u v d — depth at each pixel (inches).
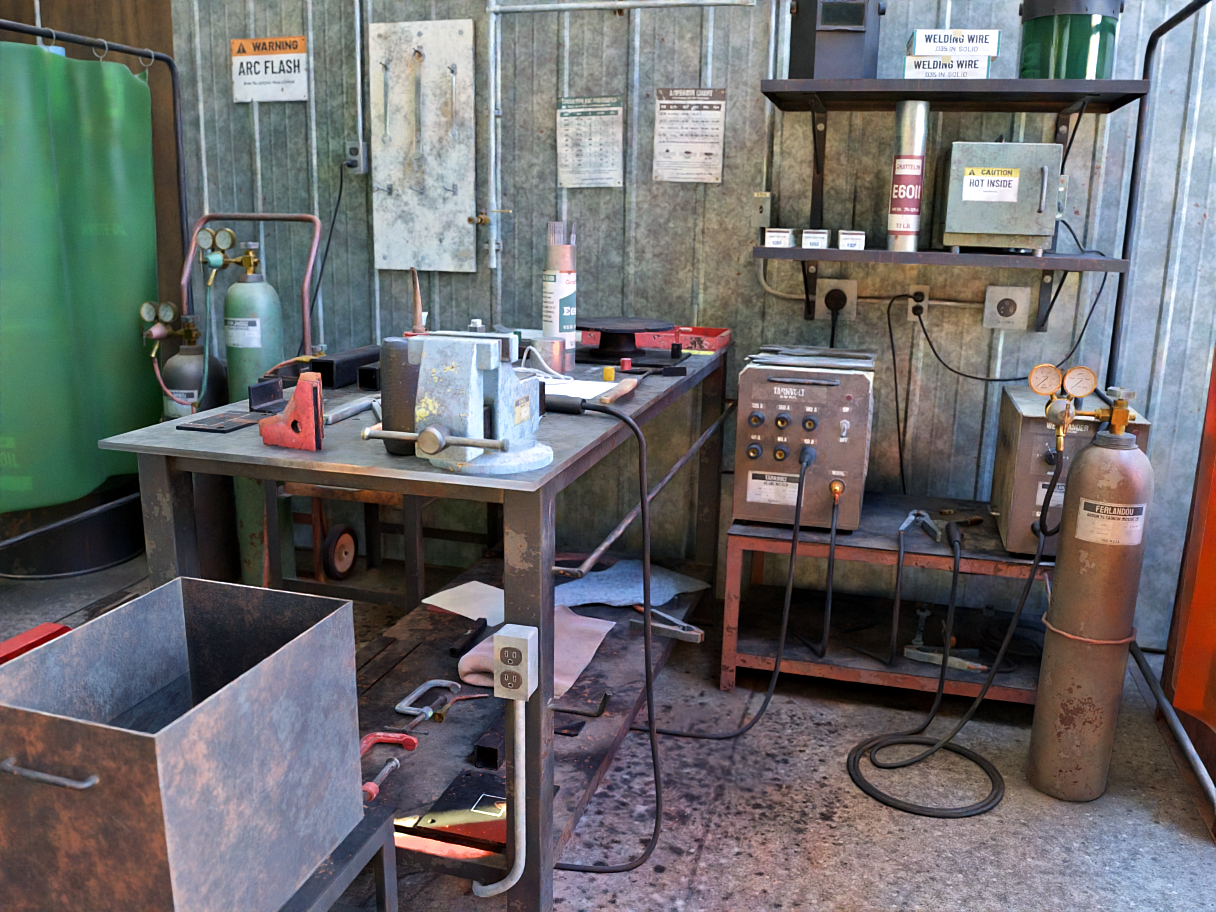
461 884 76.07
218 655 60.44
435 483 61.08
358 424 69.99
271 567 119.58
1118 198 109.71
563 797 74.18
